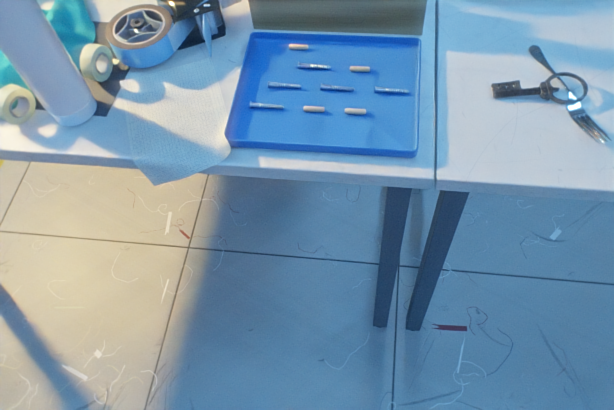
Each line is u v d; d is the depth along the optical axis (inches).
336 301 55.84
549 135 28.57
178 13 32.14
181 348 54.32
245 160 29.02
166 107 31.37
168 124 30.66
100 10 36.42
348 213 61.27
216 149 29.50
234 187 64.16
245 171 29.24
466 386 50.64
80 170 67.00
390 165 28.23
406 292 55.87
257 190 63.72
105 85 32.59
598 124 28.74
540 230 58.56
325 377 51.89
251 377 52.34
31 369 54.21
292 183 63.91
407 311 52.54
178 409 51.22
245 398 51.35
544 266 56.36
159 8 33.15
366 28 33.24
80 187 65.63
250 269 58.40
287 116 30.24
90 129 30.90
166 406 51.44
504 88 30.00
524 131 28.82
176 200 63.73
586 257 56.58
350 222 60.64
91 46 31.35
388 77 31.29
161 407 51.42
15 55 26.03
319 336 54.02
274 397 51.22
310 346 53.55
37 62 26.62
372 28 33.18
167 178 30.01
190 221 62.09
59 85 28.24
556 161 27.69
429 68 31.66
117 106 31.70
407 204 32.53
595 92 29.90
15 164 68.16
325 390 51.26
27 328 56.52
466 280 56.12
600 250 56.89
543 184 27.02
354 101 30.50
